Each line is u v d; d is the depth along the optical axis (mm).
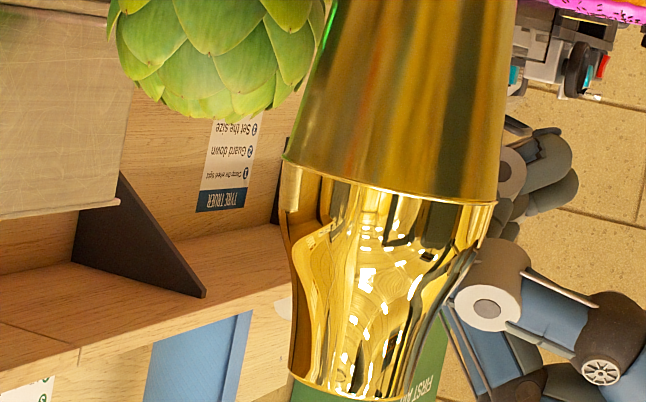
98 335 1160
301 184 531
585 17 1141
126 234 1394
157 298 1336
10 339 1096
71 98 751
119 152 817
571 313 601
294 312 556
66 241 1401
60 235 1387
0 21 672
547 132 654
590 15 1086
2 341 1086
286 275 1576
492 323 605
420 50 512
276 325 2040
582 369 600
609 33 1567
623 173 2792
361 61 518
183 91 676
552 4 1058
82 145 774
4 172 707
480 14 518
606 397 613
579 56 1340
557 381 622
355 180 516
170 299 1343
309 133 531
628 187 2790
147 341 1230
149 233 1385
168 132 1559
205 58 665
